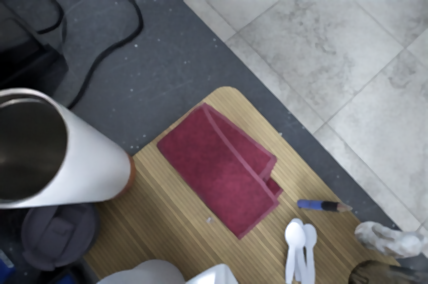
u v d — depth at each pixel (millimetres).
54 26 388
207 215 349
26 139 237
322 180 369
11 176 219
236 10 1346
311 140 381
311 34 1333
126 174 312
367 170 1191
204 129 357
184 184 356
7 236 337
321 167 373
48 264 293
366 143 1219
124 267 331
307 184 363
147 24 412
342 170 373
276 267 338
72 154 181
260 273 336
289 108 1241
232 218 337
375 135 1229
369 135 1228
